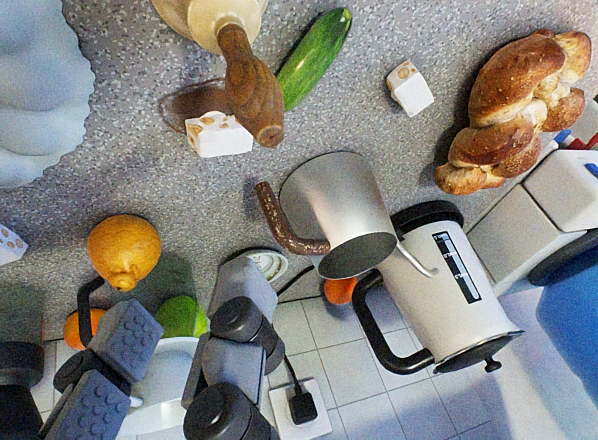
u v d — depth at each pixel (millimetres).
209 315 103
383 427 629
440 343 522
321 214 401
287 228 361
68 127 293
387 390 672
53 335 556
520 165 445
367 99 385
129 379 119
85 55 267
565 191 599
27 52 241
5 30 219
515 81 359
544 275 707
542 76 356
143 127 329
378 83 373
